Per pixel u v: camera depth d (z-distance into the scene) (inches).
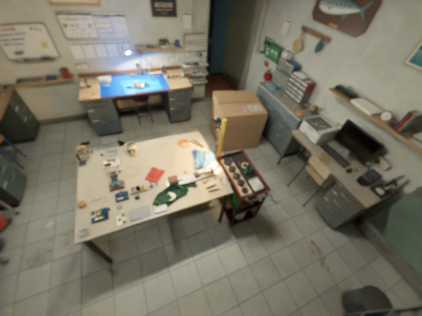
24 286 77.48
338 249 99.76
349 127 98.24
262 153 141.90
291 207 113.94
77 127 141.67
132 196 73.96
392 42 79.21
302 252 97.06
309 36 112.58
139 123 149.53
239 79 187.03
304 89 116.73
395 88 82.04
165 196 74.62
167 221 101.31
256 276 87.95
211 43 192.77
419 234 83.11
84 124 144.53
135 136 141.10
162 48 129.14
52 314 72.76
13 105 111.68
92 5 106.14
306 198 119.19
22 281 78.49
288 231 103.83
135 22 118.99
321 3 99.68
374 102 90.47
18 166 114.68
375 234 100.71
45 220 95.45
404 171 86.31
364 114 87.00
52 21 104.40
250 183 83.00
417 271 87.22
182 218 103.17
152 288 81.19
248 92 138.72
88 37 114.79
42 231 91.94
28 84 120.01
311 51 113.80
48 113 136.36
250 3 145.72
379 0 78.95
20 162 116.69
